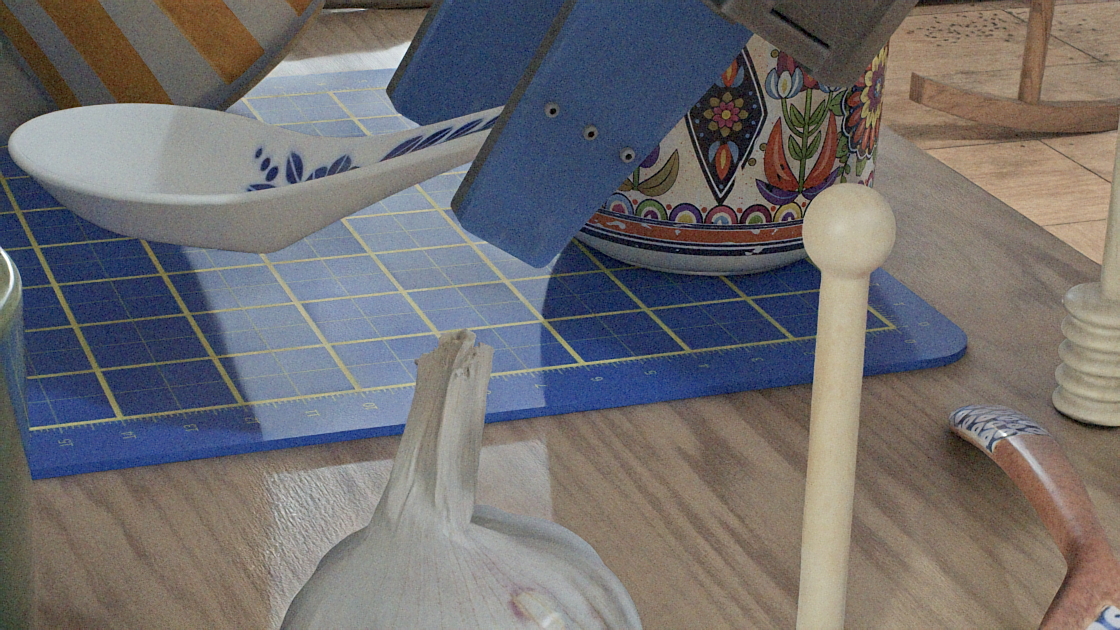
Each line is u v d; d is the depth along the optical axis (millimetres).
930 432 525
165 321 560
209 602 448
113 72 626
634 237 584
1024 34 4176
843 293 331
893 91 3850
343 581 373
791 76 566
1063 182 3480
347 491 490
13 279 388
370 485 493
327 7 806
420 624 364
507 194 449
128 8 618
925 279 607
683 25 442
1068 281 609
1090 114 3672
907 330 570
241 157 515
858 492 498
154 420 512
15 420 383
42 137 515
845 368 335
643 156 453
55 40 627
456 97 490
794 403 536
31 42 632
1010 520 489
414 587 367
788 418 529
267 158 513
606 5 435
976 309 590
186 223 489
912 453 515
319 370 538
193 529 473
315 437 509
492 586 367
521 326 565
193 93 626
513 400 527
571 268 599
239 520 477
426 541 369
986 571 469
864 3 411
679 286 591
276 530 474
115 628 438
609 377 540
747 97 566
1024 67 3600
